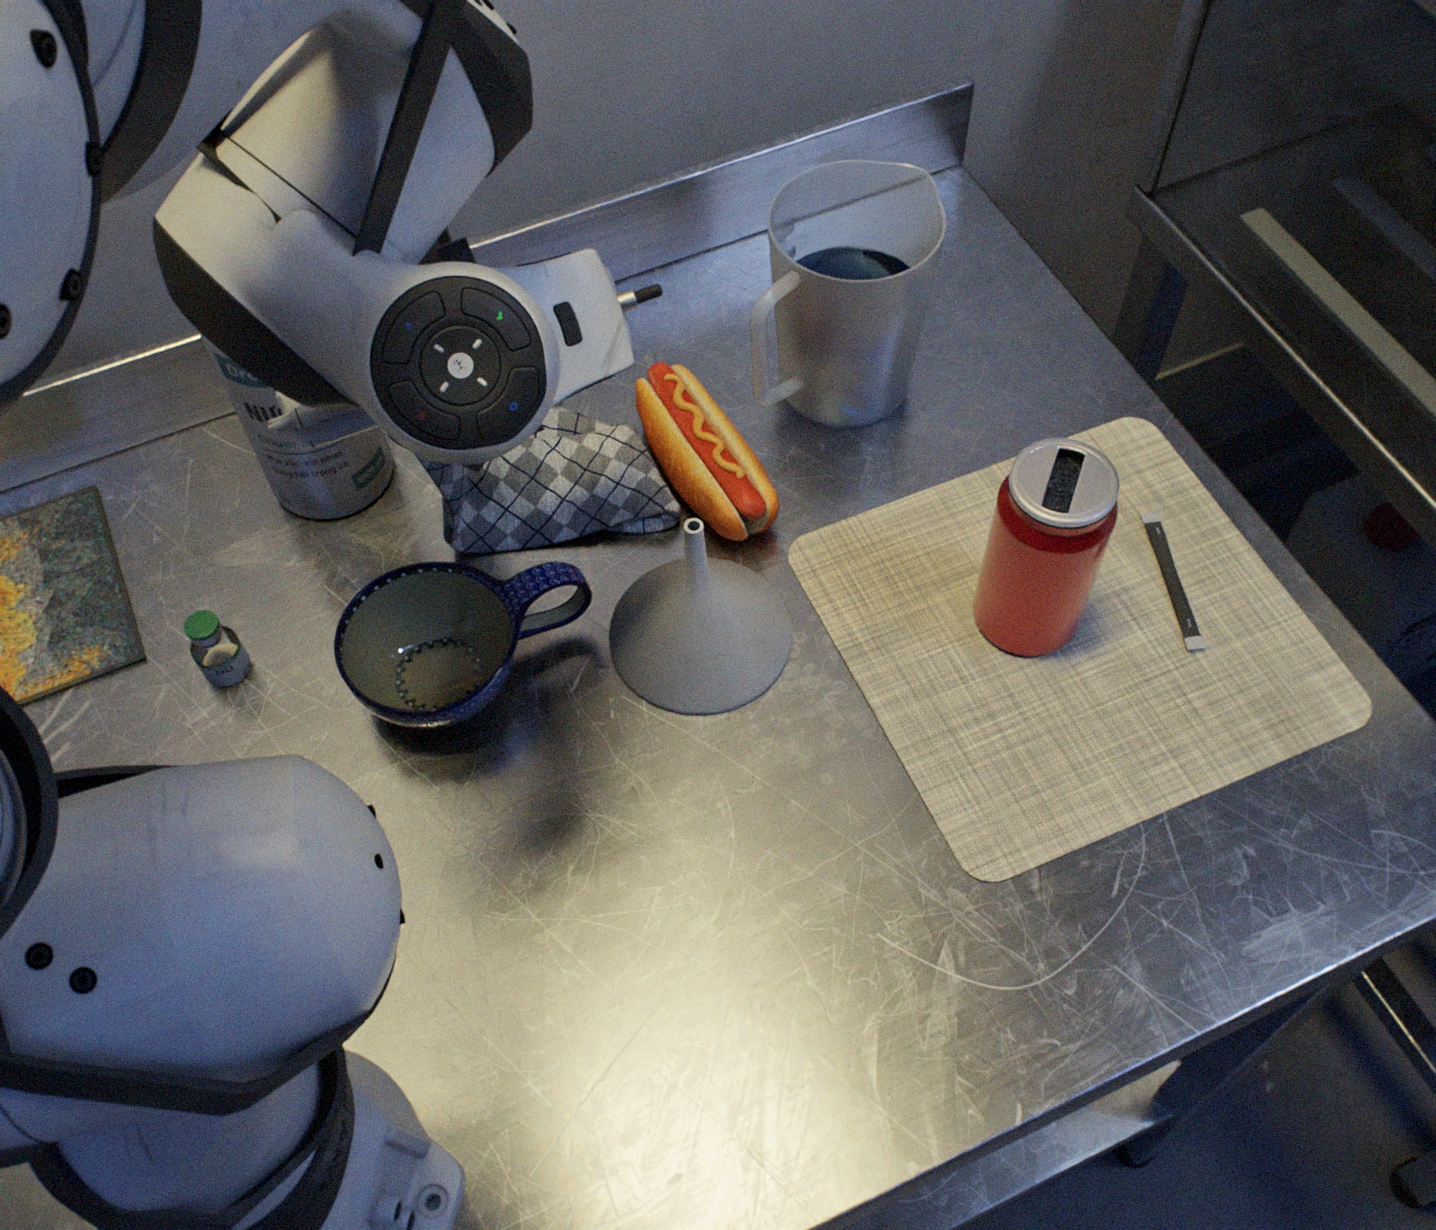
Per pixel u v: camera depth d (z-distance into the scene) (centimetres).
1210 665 91.3
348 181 57.1
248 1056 46.1
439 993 81.5
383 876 48.1
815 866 85.0
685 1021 80.2
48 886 44.1
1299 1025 113.9
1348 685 90.2
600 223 106.4
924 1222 133.5
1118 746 88.4
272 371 59.5
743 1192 75.2
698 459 96.3
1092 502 80.5
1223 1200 154.1
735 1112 77.4
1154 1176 155.6
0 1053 41.9
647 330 109.0
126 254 101.0
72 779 49.3
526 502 98.5
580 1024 80.3
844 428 103.1
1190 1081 130.9
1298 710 89.3
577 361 71.3
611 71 106.2
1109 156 138.3
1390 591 164.5
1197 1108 132.5
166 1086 44.1
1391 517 166.3
